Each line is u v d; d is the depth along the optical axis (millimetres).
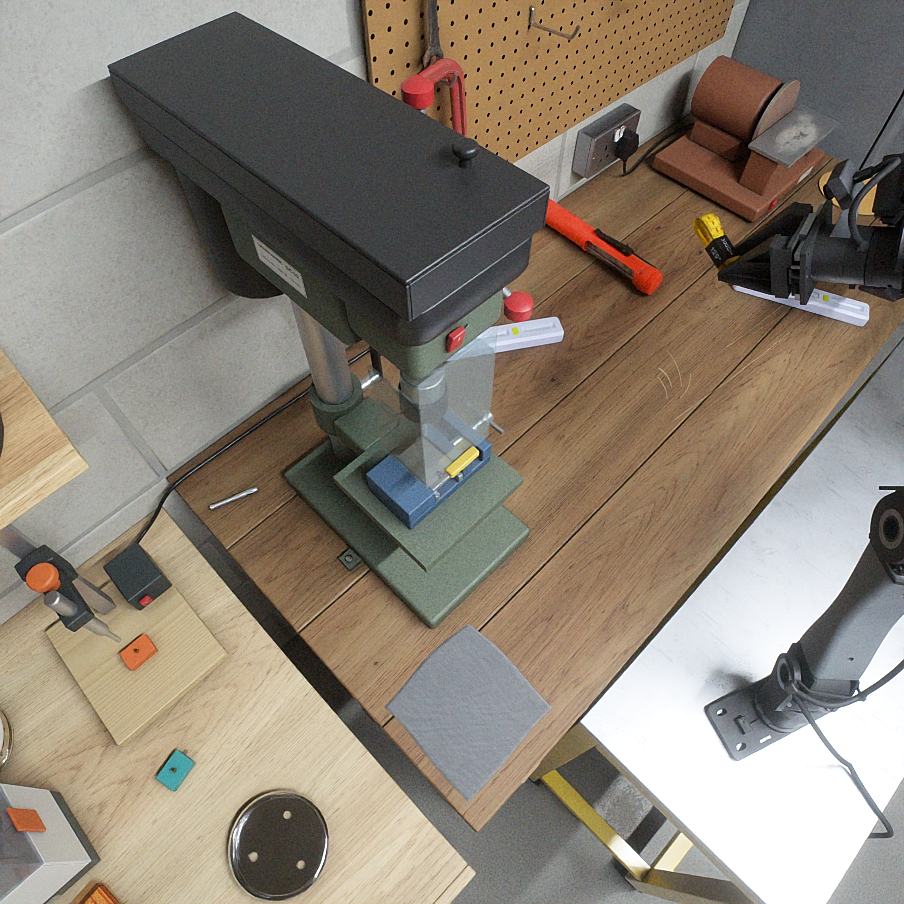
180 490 926
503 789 724
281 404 1007
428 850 733
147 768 776
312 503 885
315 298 522
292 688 830
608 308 1116
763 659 866
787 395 1019
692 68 1330
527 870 1426
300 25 647
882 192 616
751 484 933
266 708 816
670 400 1013
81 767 775
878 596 604
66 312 660
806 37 1282
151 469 908
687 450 964
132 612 858
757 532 966
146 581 838
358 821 749
